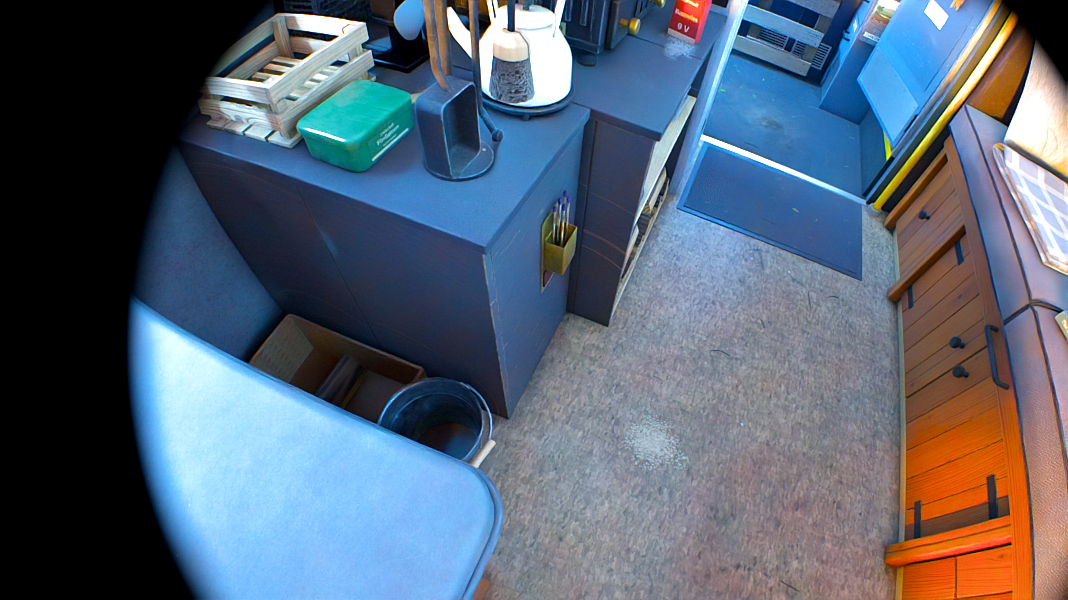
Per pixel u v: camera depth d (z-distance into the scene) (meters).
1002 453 0.844
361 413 0.998
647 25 0.956
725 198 1.647
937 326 1.230
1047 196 1.030
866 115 2.141
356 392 1.021
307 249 0.703
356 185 0.552
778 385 1.266
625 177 0.832
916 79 1.542
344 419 0.281
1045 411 0.694
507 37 0.509
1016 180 0.999
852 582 1.014
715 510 1.048
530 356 1.038
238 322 0.862
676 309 1.338
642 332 1.271
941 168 1.486
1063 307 0.805
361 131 0.528
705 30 1.003
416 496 0.265
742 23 2.290
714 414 1.179
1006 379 0.863
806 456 1.167
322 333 0.953
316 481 0.256
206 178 0.623
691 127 1.383
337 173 0.557
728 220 1.585
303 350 1.019
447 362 0.895
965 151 1.218
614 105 0.750
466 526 0.262
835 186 1.851
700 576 0.965
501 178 0.605
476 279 0.616
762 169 1.794
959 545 0.836
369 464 0.268
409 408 0.902
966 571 0.814
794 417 1.222
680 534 1.005
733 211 1.617
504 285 0.686
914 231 1.544
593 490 1.019
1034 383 0.740
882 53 1.774
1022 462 0.749
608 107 0.744
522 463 1.020
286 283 0.848
